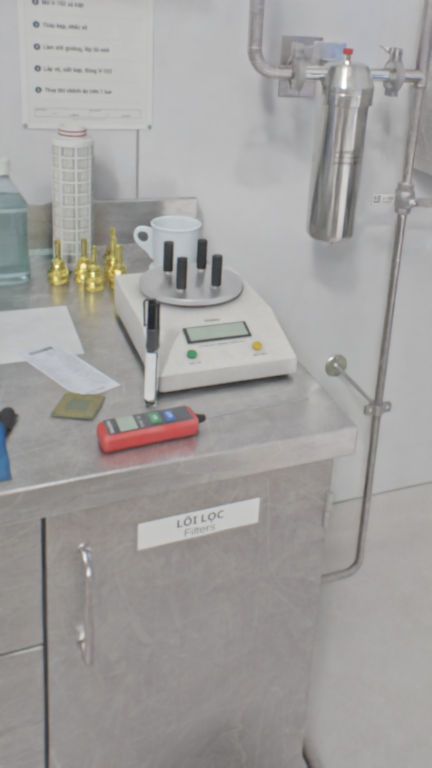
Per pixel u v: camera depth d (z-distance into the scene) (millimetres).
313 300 1753
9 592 837
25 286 1254
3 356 1026
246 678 1023
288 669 1050
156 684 963
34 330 1105
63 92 1385
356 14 1570
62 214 1301
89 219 1322
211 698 1009
